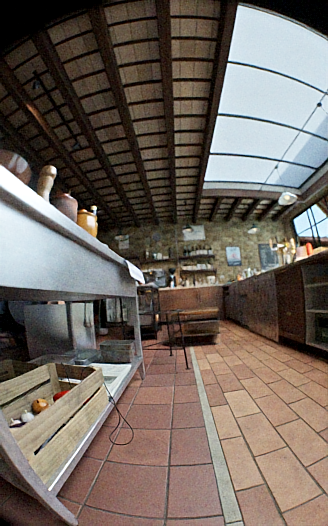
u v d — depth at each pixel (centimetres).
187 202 437.8
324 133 174.8
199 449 53.8
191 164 289.8
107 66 74.8
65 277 48.3
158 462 46.9
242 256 524.6
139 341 135.8
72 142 187.2
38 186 36.5
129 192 364.6
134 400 99.5
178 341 266.5
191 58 83.0
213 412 81.6
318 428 46.0
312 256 123.0
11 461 11.3
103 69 82.9
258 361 146.9
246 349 188.6
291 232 499.0
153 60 83.6
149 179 324.9
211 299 458.6
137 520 18.2
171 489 32.8
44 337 136.0
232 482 33.3
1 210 22.3
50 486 15.3
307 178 326.0
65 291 48.1
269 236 529.7
